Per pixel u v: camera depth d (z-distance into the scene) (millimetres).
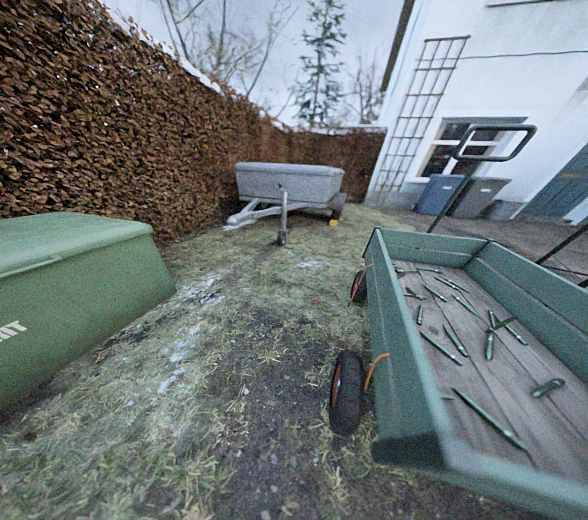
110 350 706
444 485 441
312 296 1068
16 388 539
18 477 419
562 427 349
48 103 853
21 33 757
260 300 1013
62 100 910
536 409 375
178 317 873
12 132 821
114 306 733
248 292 1071
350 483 437
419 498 422
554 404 387
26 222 649
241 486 424
